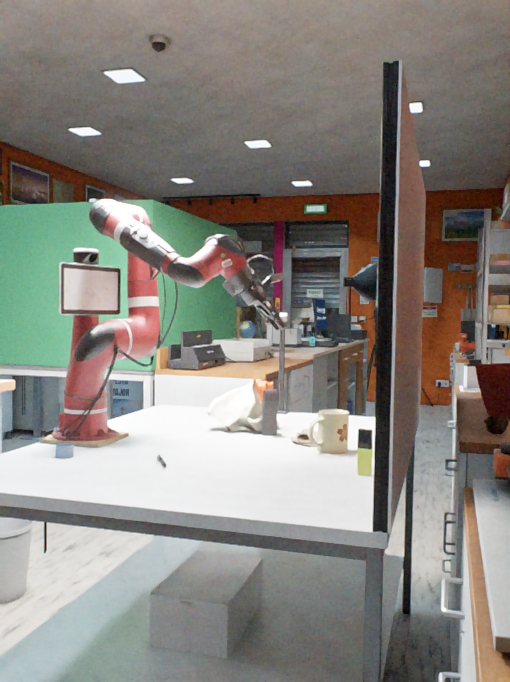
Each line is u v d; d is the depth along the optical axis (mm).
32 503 1493
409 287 1669
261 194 9207
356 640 1978
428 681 2166
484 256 3901
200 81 4721
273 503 1458
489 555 819
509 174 7642
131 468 1761
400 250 1320
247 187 8706
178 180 8250
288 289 9394
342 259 9157
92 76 4653
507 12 3576
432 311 8809
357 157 6944
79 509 1459
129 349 2091
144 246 1956
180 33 3910
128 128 5969
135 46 4113
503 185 8316
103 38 3999
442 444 6140
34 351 3741
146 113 5507
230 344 3949
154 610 1920
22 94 5066
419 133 5989
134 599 2236
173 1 3507
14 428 6366
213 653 1873
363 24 3751
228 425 2283
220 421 2309
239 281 1963
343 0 3468
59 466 1771
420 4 3499
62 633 1994
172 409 2828
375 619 1293
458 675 1094
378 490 1272
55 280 3681
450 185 8367
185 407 2893
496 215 8532
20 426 6345
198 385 3311
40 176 7120
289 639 1978
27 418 6319
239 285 1969
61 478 1646
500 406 2045
